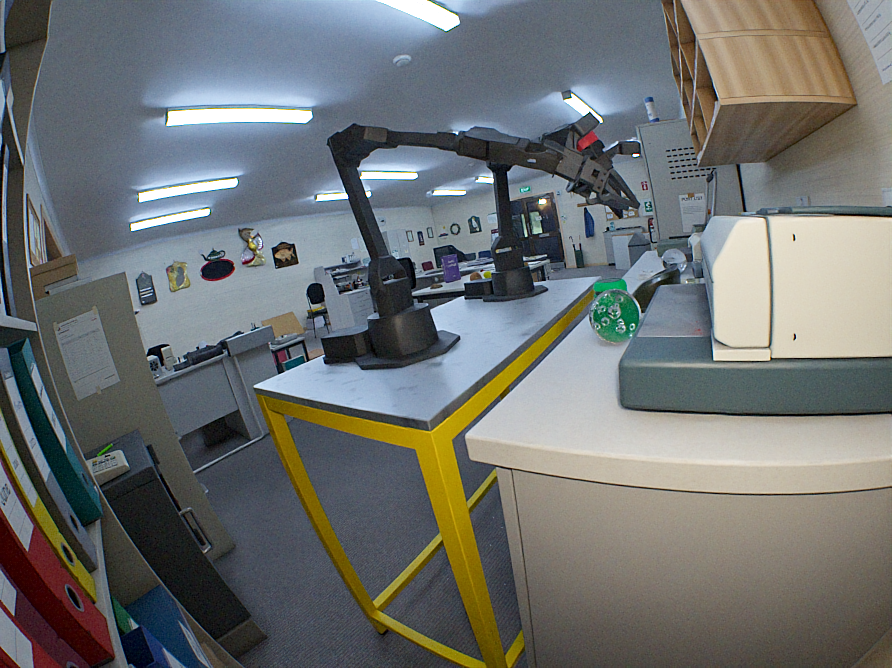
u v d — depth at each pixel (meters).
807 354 0.184
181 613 0.515
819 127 0.406
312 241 7.987
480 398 0.494
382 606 0.870
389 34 1.818
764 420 0.220
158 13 0.825
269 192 4.974
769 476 0.176
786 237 0.176
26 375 0.249
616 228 8.431
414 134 0.571
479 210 10.558
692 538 0.228
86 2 0.434
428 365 0.595
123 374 1.004
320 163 4.348
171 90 1.525
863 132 0.247
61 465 0.300
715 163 0.999
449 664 0.733
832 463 0.142
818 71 0.258
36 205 1.316
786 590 0.172
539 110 3.830
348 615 0.947
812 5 0.190
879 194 0.257
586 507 0.284
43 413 0.276
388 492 1.661
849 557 0.128
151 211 3.588
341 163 0.626
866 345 0.145
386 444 2.153
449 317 0.970
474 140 0.544
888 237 0.114
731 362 0.229
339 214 8.602
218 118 2.054
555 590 0.339
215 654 0.579
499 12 1.716
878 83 0.144
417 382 0.525
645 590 0.268
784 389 0.200
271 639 0.821
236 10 1.108
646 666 0.292
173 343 5.412
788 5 0.228
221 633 0.710
